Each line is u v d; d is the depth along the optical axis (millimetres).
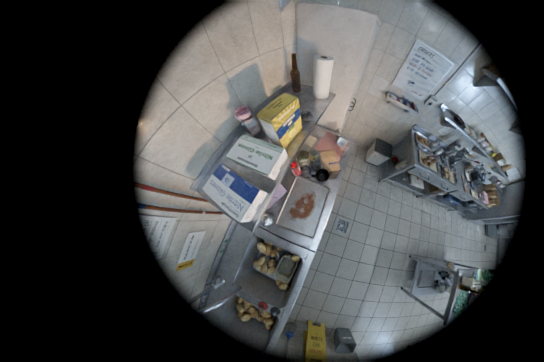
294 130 434
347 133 2035
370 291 1166
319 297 1071
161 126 144
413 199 1891
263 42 314
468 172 1281
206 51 163
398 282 1242
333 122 993
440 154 1264
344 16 308
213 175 291
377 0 406
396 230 1606
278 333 347
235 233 595
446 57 546
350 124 1812
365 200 1751
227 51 220
